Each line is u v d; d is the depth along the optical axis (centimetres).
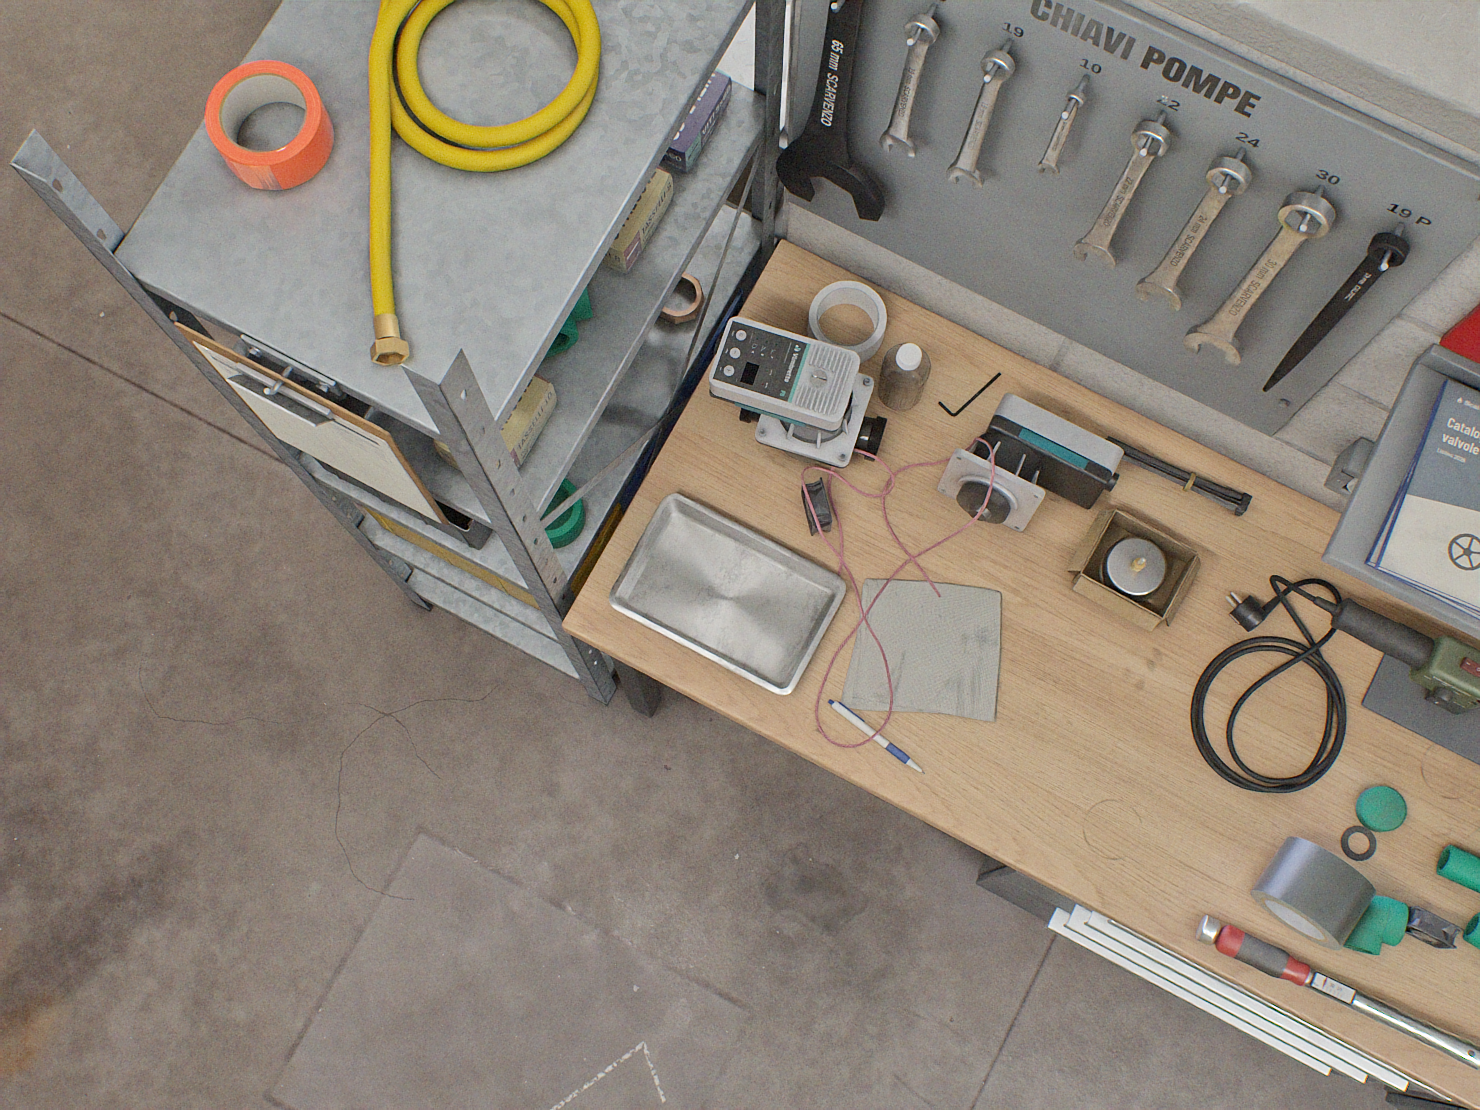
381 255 152.2
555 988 286.9
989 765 207.5
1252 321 178.8
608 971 287.5
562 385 185.2
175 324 153.6
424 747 296.3
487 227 155.0
